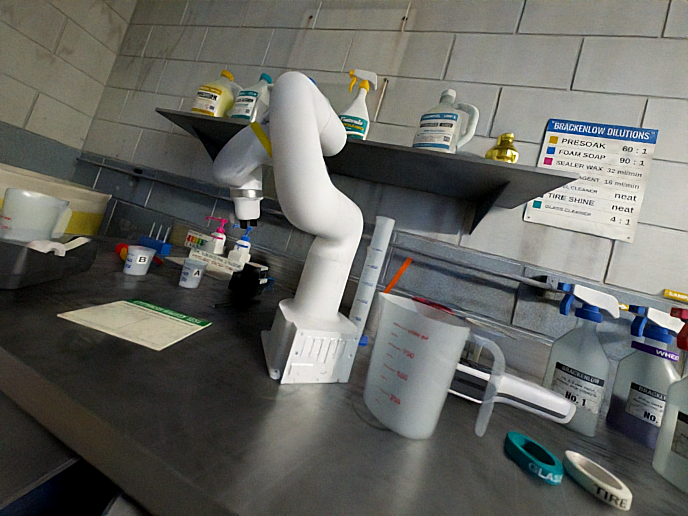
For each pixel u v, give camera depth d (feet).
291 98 1.010
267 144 1.473
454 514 0.611
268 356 1.070
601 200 2.160
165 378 0.781
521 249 2.280
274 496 0.529
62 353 0.758
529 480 0.808
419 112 2.700
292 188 0.894
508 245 2.312
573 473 0.886
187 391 0.754
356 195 2.755
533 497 0.741
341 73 3.028
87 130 4.062
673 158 2.087
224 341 1.121
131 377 0.744
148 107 3.797
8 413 0.932
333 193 0.944
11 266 1.014
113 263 1.750
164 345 0.944
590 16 2.395
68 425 0.608
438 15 2.794
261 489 0.536
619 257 2.090
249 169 1.550
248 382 0.882
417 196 2.584
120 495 1.394
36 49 3.334
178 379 0.794
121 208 3.653
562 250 2.199
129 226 3.563
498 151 2.138
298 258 2.844
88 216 2.956
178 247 3.120
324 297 1.122
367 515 0.547
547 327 2.149
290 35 3.291
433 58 2.741
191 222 3.304
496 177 1.790
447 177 2.039
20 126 3.385
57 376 0.670
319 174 0.900
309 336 0.967
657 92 2.177
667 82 2.168
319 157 0.928
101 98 4.129
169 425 0.623
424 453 0.789
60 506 1.854
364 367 1.279
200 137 2.778
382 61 2.894
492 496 0.699
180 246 3.181
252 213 1.821
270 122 1.073
